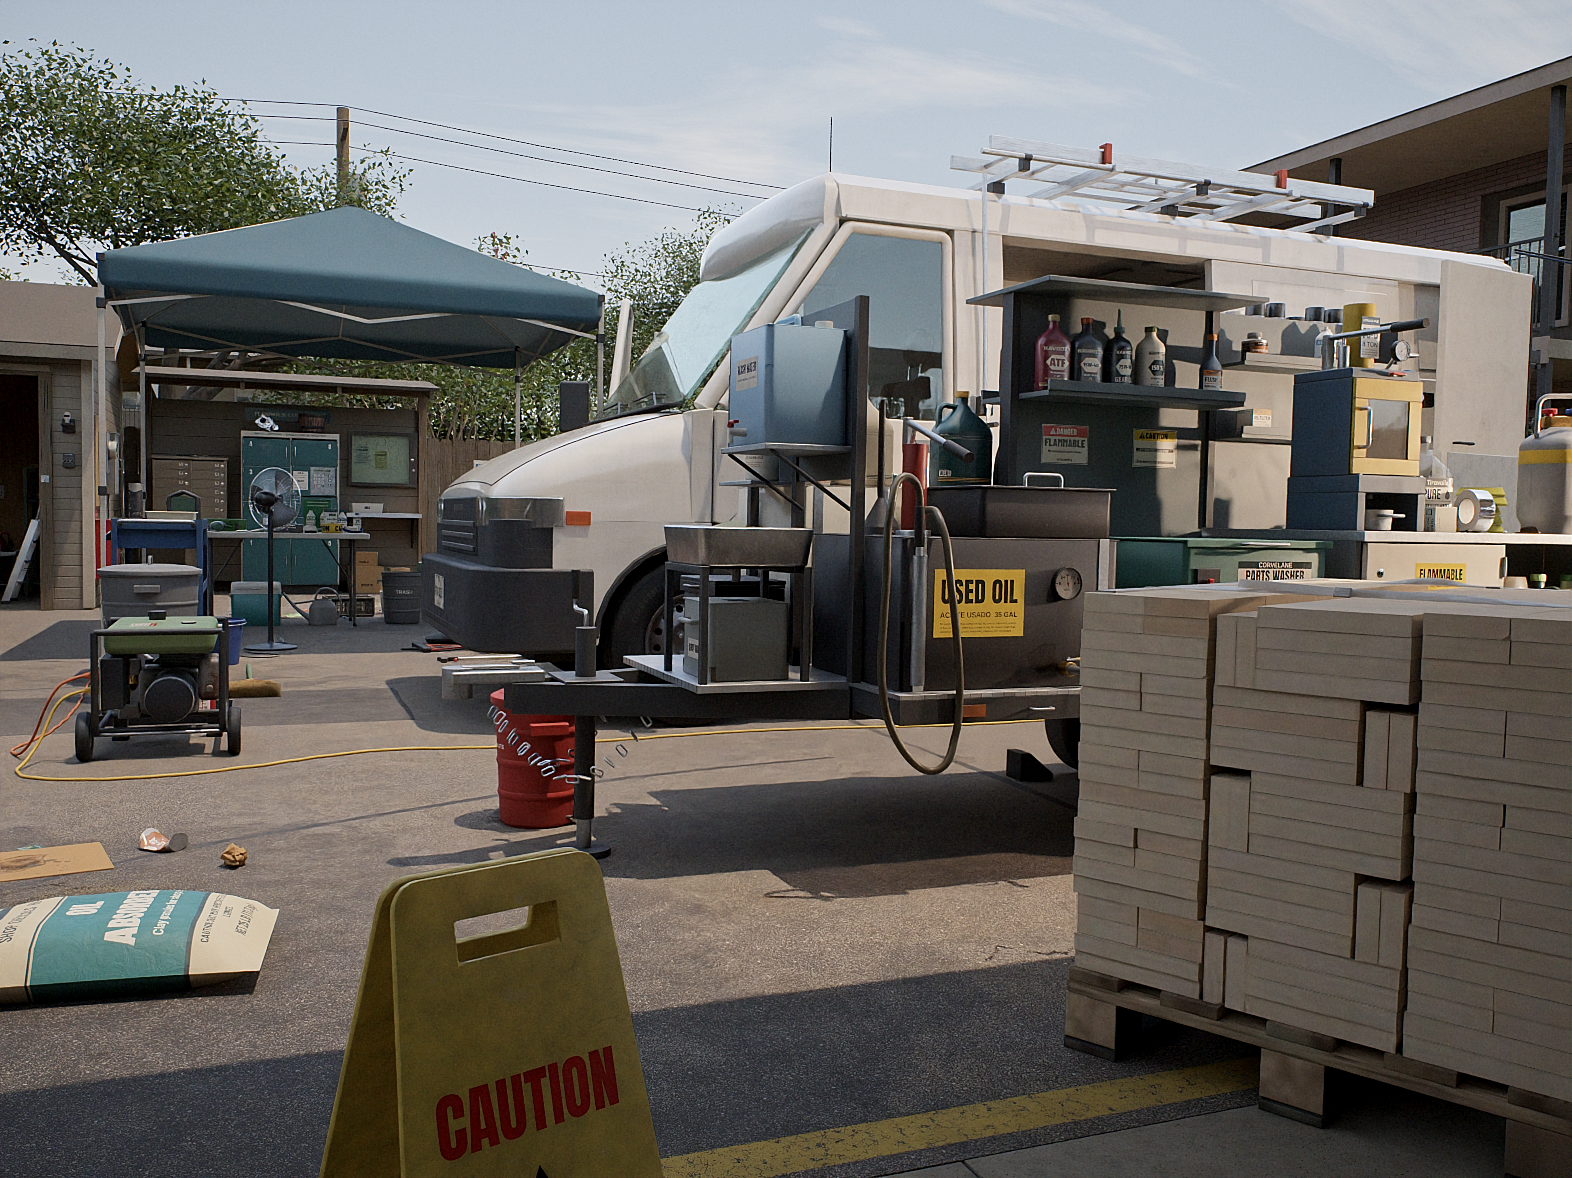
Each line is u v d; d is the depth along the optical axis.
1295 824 2.031
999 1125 1.999
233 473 14.424
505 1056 1.115
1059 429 4.033
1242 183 6.726
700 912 3.048
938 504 3.506
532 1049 1.133
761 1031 2.348
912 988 2.578
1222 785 2.113
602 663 7.369
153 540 6.730
